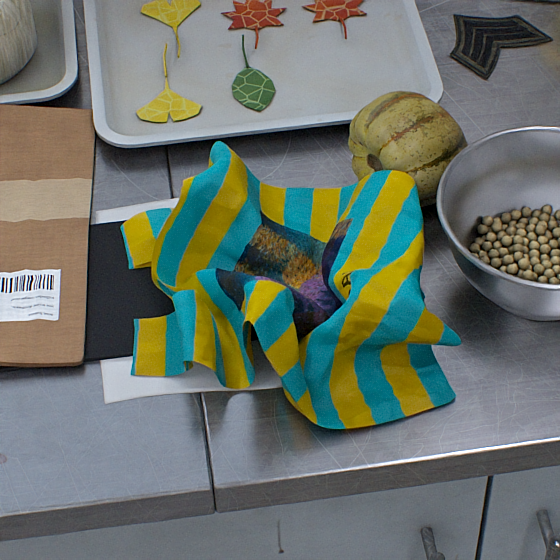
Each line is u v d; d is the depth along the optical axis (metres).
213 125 1.261
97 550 1.103
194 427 1.054
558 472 1.118
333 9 1.362
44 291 1.131
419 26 1.319
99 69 1.288
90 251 1.165
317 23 1.350
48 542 1.086
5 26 1.256
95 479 1.026
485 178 1.144
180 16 1.359
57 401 1.072
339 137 1.253
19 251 1.159
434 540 1.142
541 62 1.314
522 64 1.313
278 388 1.076
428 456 1.034
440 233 1.176
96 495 1.017
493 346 1.098
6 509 1.010
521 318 1.116
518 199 1.160
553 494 1.141
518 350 1.095
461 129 1.168
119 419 1.060
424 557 1.182
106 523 1.033
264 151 1.244
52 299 1.126
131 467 1.032
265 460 1.034
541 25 1.349
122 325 1.113
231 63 1.315
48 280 1.138
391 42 1.330
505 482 1.117
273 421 1.056
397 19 1.344
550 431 1.045
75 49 1.305
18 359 1.084
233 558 1.139
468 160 1.120
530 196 1.160
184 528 1.098
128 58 1.322
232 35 1.341
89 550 1.102
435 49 1.329
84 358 1.092
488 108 1.274
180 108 1.274
